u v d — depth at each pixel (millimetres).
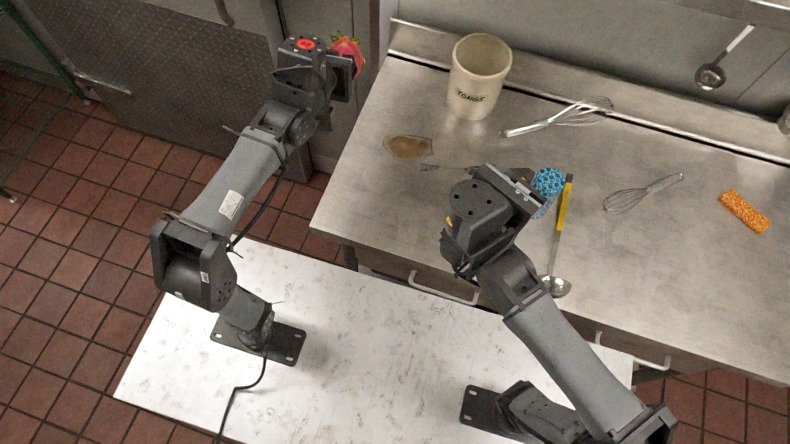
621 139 1231
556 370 559
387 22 1300
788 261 1101
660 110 1210
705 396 1823
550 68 1210
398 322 1011
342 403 942
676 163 1205
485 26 1209
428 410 940
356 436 918
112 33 1619
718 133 1213
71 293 1934
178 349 978
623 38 1111
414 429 926
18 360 1825
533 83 1272
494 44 1158
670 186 1177
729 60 1071
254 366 968
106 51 1732
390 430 924
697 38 1052
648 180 1183
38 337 1860
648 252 1103
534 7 1117
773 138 1171
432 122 1241
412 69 1312
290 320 1008
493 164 1192
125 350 1846
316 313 1015
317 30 1418
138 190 2132
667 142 1230
